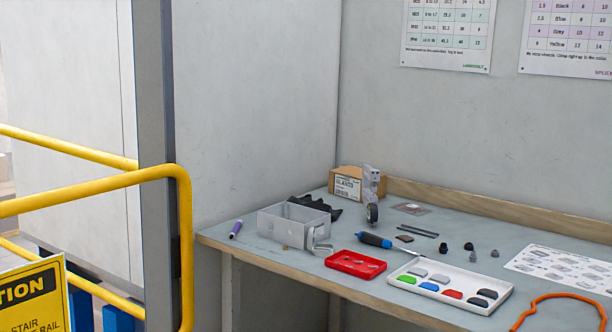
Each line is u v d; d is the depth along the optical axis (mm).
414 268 1454
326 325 2365
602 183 1652
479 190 1879
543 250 1607
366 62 2044
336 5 2031
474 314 1262
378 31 1993
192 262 1654
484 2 1755
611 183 1638
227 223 1753
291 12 1857
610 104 1603
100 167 3170
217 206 1759
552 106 1695
